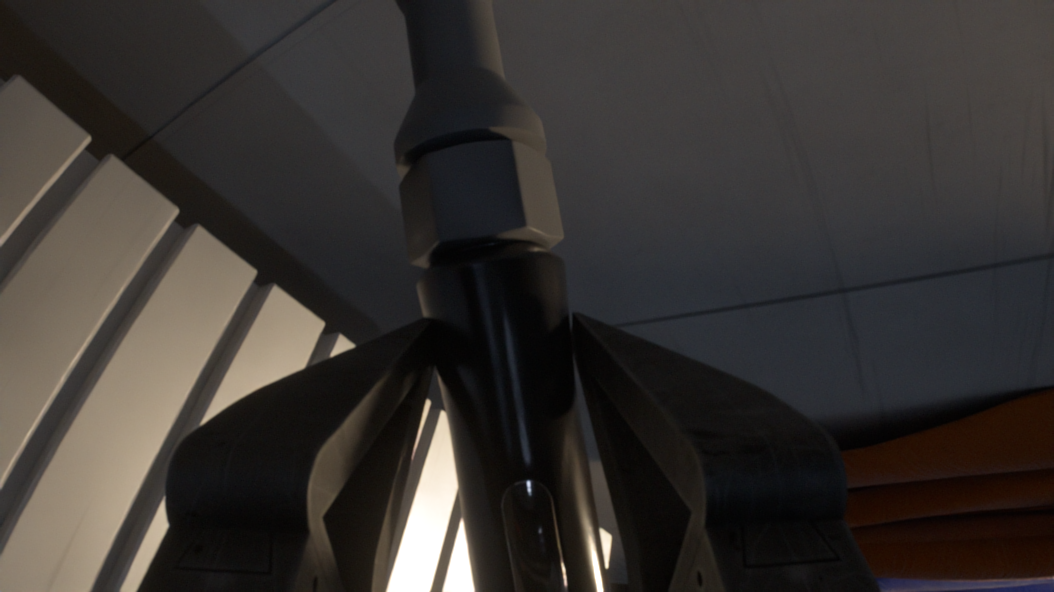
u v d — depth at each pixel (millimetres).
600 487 1053
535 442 124
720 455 72
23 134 189
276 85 440
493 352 126
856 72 333
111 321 218
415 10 146
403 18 372
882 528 664
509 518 118
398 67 405
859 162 385
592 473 1001
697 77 363
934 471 606
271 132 484
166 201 233
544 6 346
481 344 126
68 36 434
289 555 68
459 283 128
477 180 131
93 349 210
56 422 195
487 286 126
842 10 306
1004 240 405
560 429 128
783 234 456
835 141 376
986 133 341
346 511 106
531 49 372
